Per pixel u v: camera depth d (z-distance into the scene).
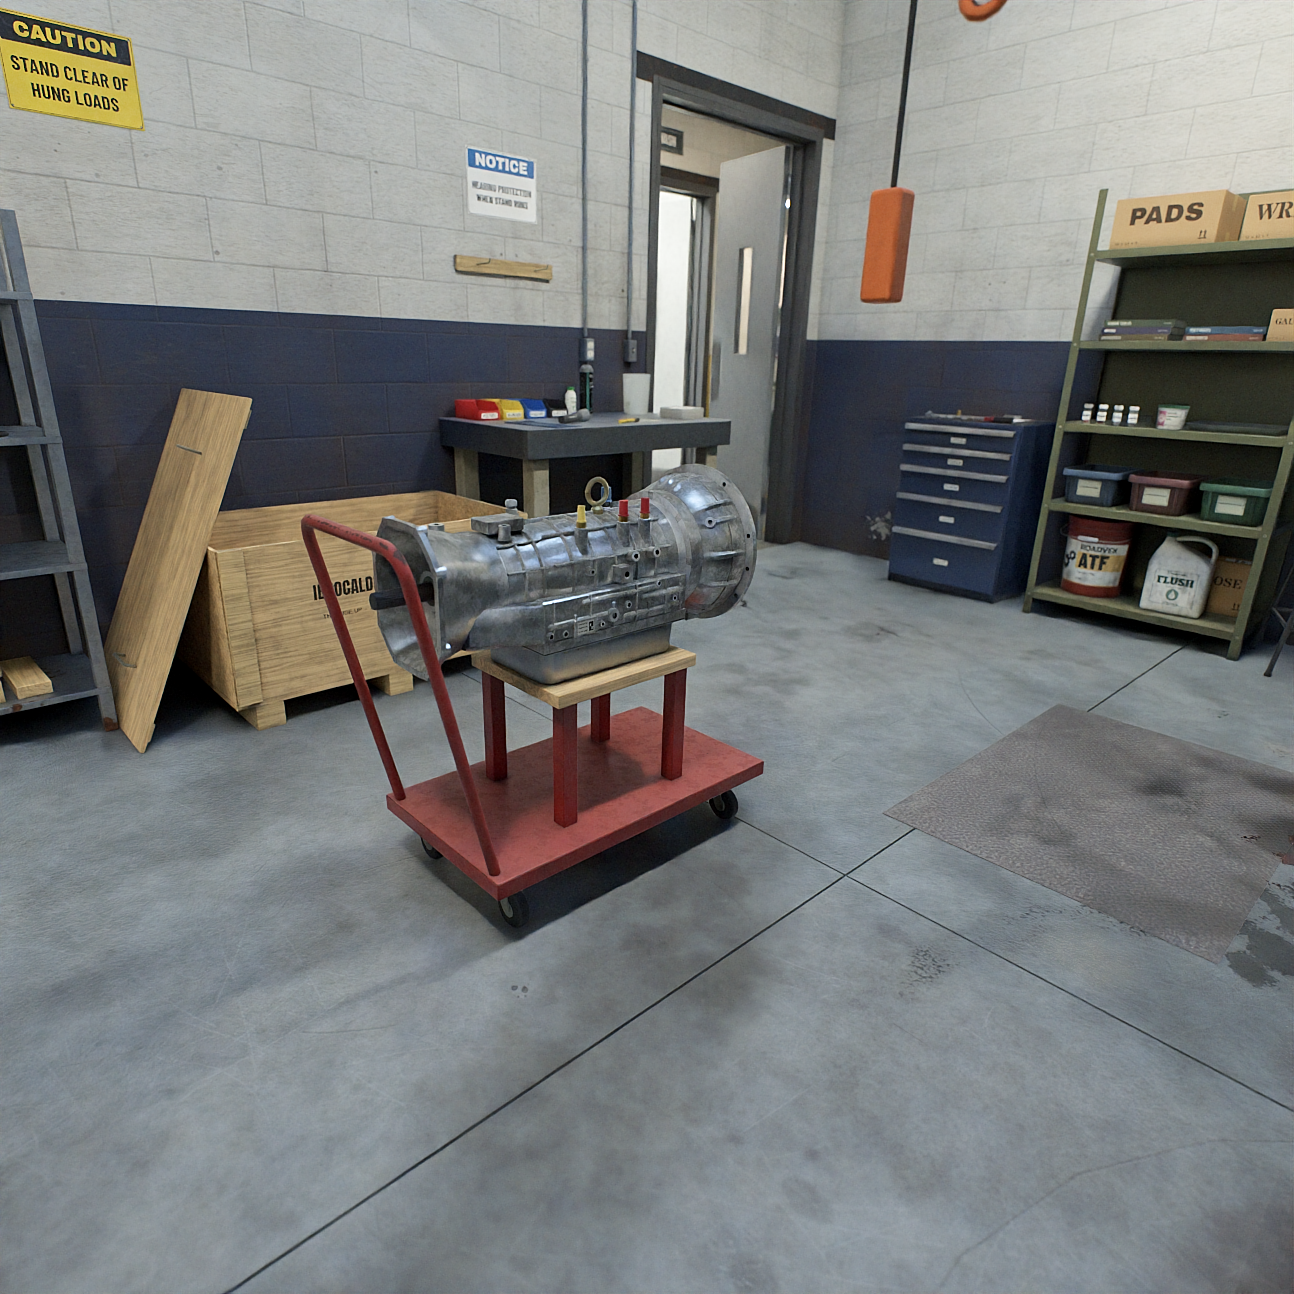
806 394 5.331
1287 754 2.703
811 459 5.470
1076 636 3.833
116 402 2.811
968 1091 1.421
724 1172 1.269
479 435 3.417
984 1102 1.400
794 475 5.447
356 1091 1.391
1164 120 3.722
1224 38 3.514
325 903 1.860
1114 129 3.867
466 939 1.757
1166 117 3.715
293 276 3.086
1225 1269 1.150
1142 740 2.756
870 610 4.154
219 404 2.621
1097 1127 1.360
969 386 4.609
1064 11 3.915
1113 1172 1.284
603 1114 1.360
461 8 3.250
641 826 1.920
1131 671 3.408
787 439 5.360
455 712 2.860
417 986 1.624
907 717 2.912
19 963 1.658
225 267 2.928
